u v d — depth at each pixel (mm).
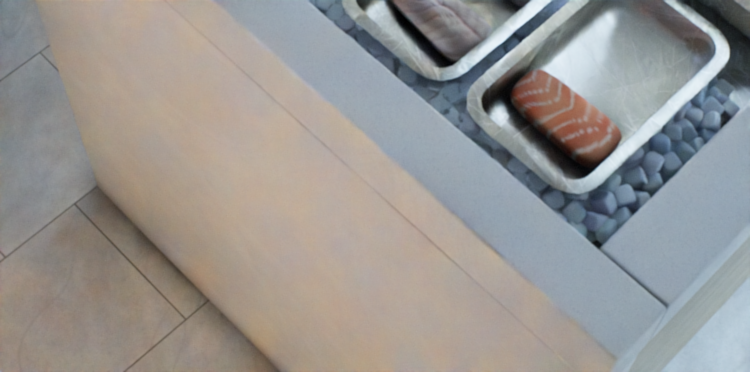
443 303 1252
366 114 1148
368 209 1244
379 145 1132
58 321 2030
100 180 2104
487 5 1309
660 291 1066
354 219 1292
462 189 1111
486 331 1212
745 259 1685
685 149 1242
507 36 1245
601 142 1203
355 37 1293
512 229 1092
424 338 1363
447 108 1248
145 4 1361
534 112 1224
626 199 1212
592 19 1297
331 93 1159
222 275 1875
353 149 1175
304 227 1433
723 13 1333
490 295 1150
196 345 2015
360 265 1369
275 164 1370
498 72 1223
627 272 1076
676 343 1746
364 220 1272
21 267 2077
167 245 2029
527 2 1296
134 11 1405
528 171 1220
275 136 1314
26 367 1990
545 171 1169
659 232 1094
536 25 1302
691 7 1356
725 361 2019
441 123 1145
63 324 2028
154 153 1727
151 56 1461
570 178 1208
